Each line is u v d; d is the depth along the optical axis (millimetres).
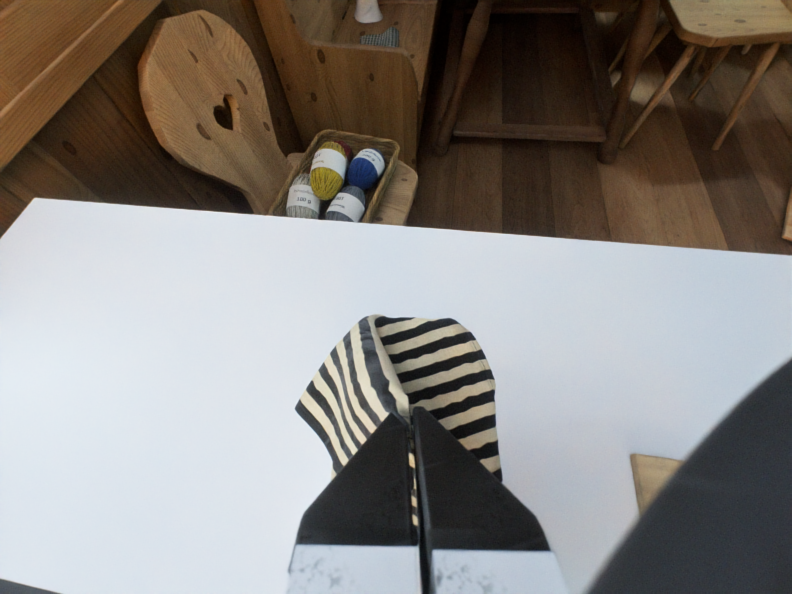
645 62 1828
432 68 1940
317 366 274
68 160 510
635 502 217
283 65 1032
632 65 1202
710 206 1357
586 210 1392
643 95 1702
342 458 202
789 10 1165
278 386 268
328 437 226
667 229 1321
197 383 274
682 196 1390
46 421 268
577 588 199
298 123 1208
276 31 949
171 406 267
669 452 228
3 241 363
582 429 239
